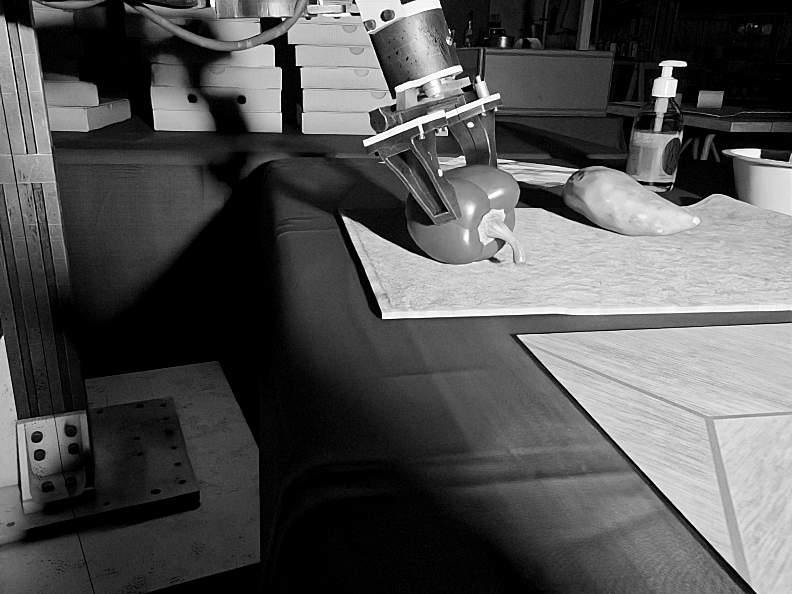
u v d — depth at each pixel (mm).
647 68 5070
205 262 1197
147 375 953
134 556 612
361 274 519
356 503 251
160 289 1207
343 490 258
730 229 686
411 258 546
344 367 362
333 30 1477
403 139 450
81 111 1348
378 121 443
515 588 213
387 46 487
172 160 1145
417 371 360
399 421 309
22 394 667
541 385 349
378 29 482
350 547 229
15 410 669
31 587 575
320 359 371
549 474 272
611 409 321
